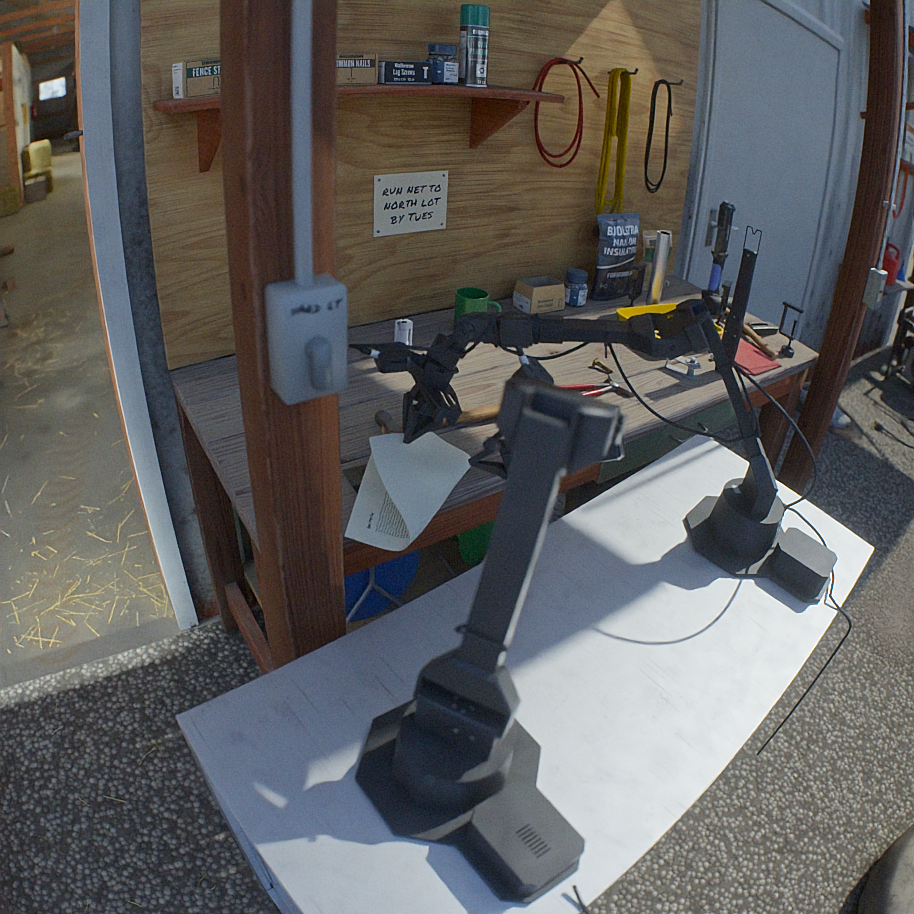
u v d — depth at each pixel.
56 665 1.690
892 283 2.643
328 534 0.830
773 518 0.927
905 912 0.778
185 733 0.712
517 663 0.817
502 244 1.658
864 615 1.836
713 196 2.028
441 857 0.594
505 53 1.339
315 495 0.785
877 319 3.731
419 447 1.091
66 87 15.002
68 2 7.111
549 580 0.941
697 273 2.202
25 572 1.990
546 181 1.613
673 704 0.748
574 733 0.724
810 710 1.549
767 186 2.170
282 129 0.531
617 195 1.686
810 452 0.782
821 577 0.852
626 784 0.658
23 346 3.473
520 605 0.566
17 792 1.318
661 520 1.052
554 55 1.399
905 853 0.926
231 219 0.617
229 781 0.663
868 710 1.503
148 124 1.070
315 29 0.486
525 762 0.684
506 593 0.555
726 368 0.845
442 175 1.456
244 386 0.731
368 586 1.501
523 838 0.562
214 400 1.288
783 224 2.366
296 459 0.742
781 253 2.468
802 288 2.739
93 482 2.416
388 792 0.654
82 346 3.435
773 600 0.888
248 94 0.496
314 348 0.607
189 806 1.377
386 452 1.002
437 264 1.594
